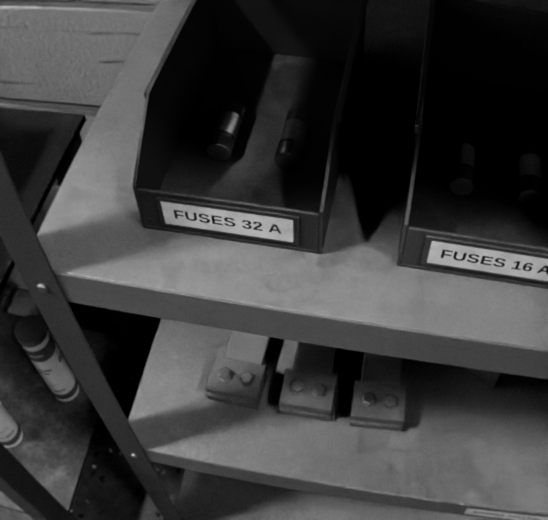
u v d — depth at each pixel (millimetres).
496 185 632
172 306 590
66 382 1305
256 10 690
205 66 700
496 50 675
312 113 681
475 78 709
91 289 594
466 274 579
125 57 1050
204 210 570
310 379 929
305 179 634
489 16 644
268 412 944
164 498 1087
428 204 619
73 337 670
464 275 581
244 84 705
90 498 1415
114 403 789
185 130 669
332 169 570
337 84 705
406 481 890
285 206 617
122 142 666
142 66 729
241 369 937
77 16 996
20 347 1419
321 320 565
